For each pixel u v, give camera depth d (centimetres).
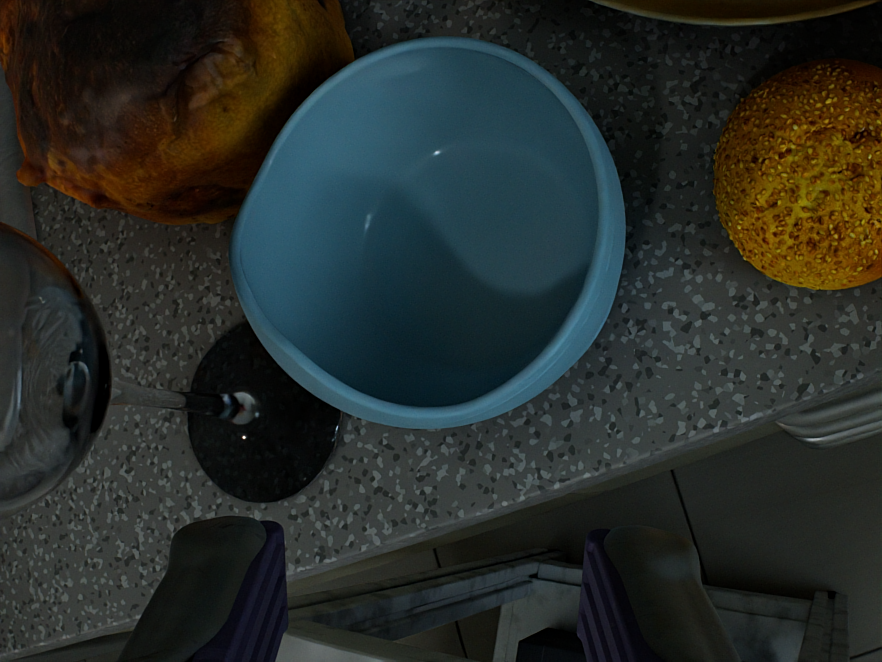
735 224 29.2
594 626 11.2
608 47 33.9
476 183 34.1
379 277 35.1
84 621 39.7
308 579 107.1
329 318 33.9
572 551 124.1
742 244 29.3
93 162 32.8
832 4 29.3
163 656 9.0
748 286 31.0
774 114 28.1
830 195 26.9
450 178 34.5
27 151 33.8
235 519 11.8
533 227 33.1
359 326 34.4
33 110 32.8
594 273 26.8
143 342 40.2
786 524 114.2
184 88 31.1
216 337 38.7
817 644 74.6
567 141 31.6
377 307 34.9
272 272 32.4
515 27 35.4
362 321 34.5
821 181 27.0
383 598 75.0
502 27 35.6
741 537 116.1
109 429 40.3
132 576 39.0
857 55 30.4
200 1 29.9
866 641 108.4
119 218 41.6
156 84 30.4
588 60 34.1
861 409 39.4
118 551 39.4
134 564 39.0
